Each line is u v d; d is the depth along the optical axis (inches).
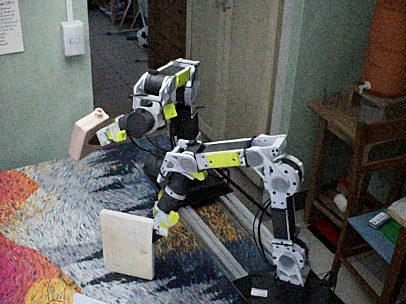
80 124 59.19
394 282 82.43
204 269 65.14
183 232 70.67
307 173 121.26
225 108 134.01
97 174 80.89
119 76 183.70
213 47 133.43
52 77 83.41
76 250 67.00
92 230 70.28
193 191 74.89
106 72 186.03
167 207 58.14
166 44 165.74
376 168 94.03
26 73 81.17
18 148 86.49
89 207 74.25
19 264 64.46
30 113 84.58
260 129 121.49
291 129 112.36
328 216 114.70
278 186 51.75
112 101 168.08
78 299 52.51
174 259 66.39
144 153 86.20
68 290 61.37
